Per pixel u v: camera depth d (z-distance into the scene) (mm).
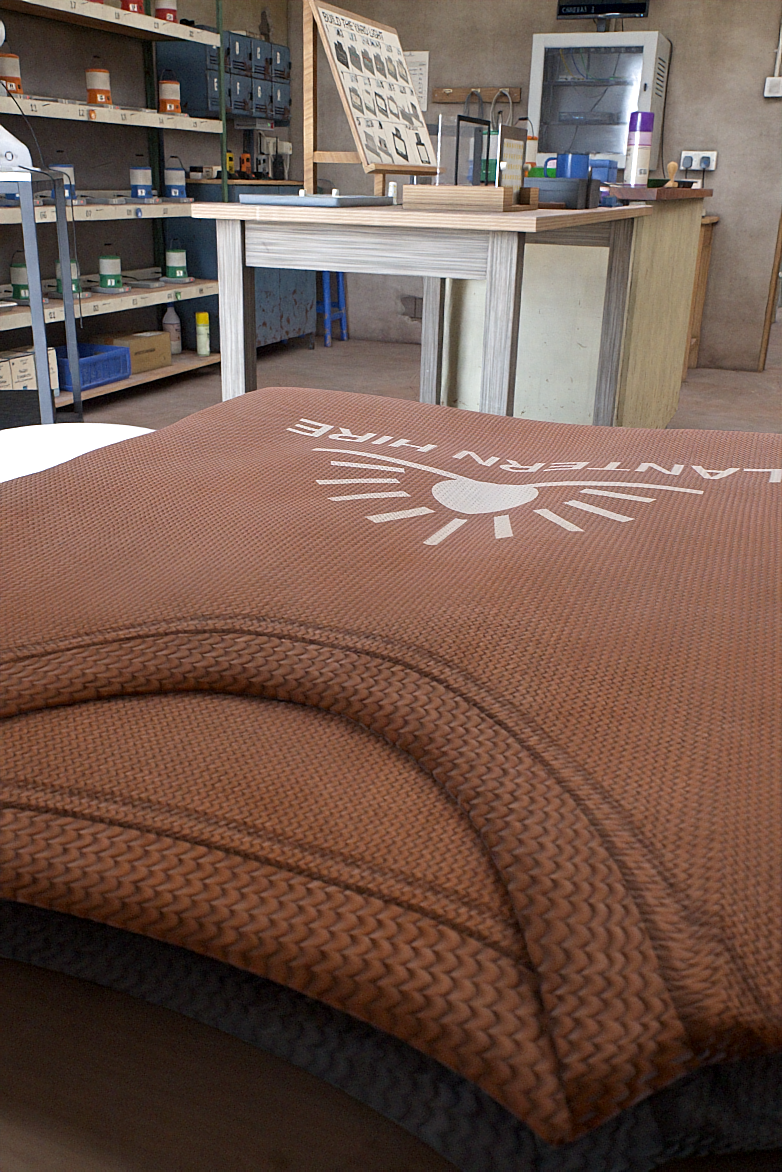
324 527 296
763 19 5106
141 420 4189
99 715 209
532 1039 139
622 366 2834
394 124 2220
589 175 2040
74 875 170
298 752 200
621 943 149
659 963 146
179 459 362
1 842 177
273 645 230
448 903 160
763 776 183
